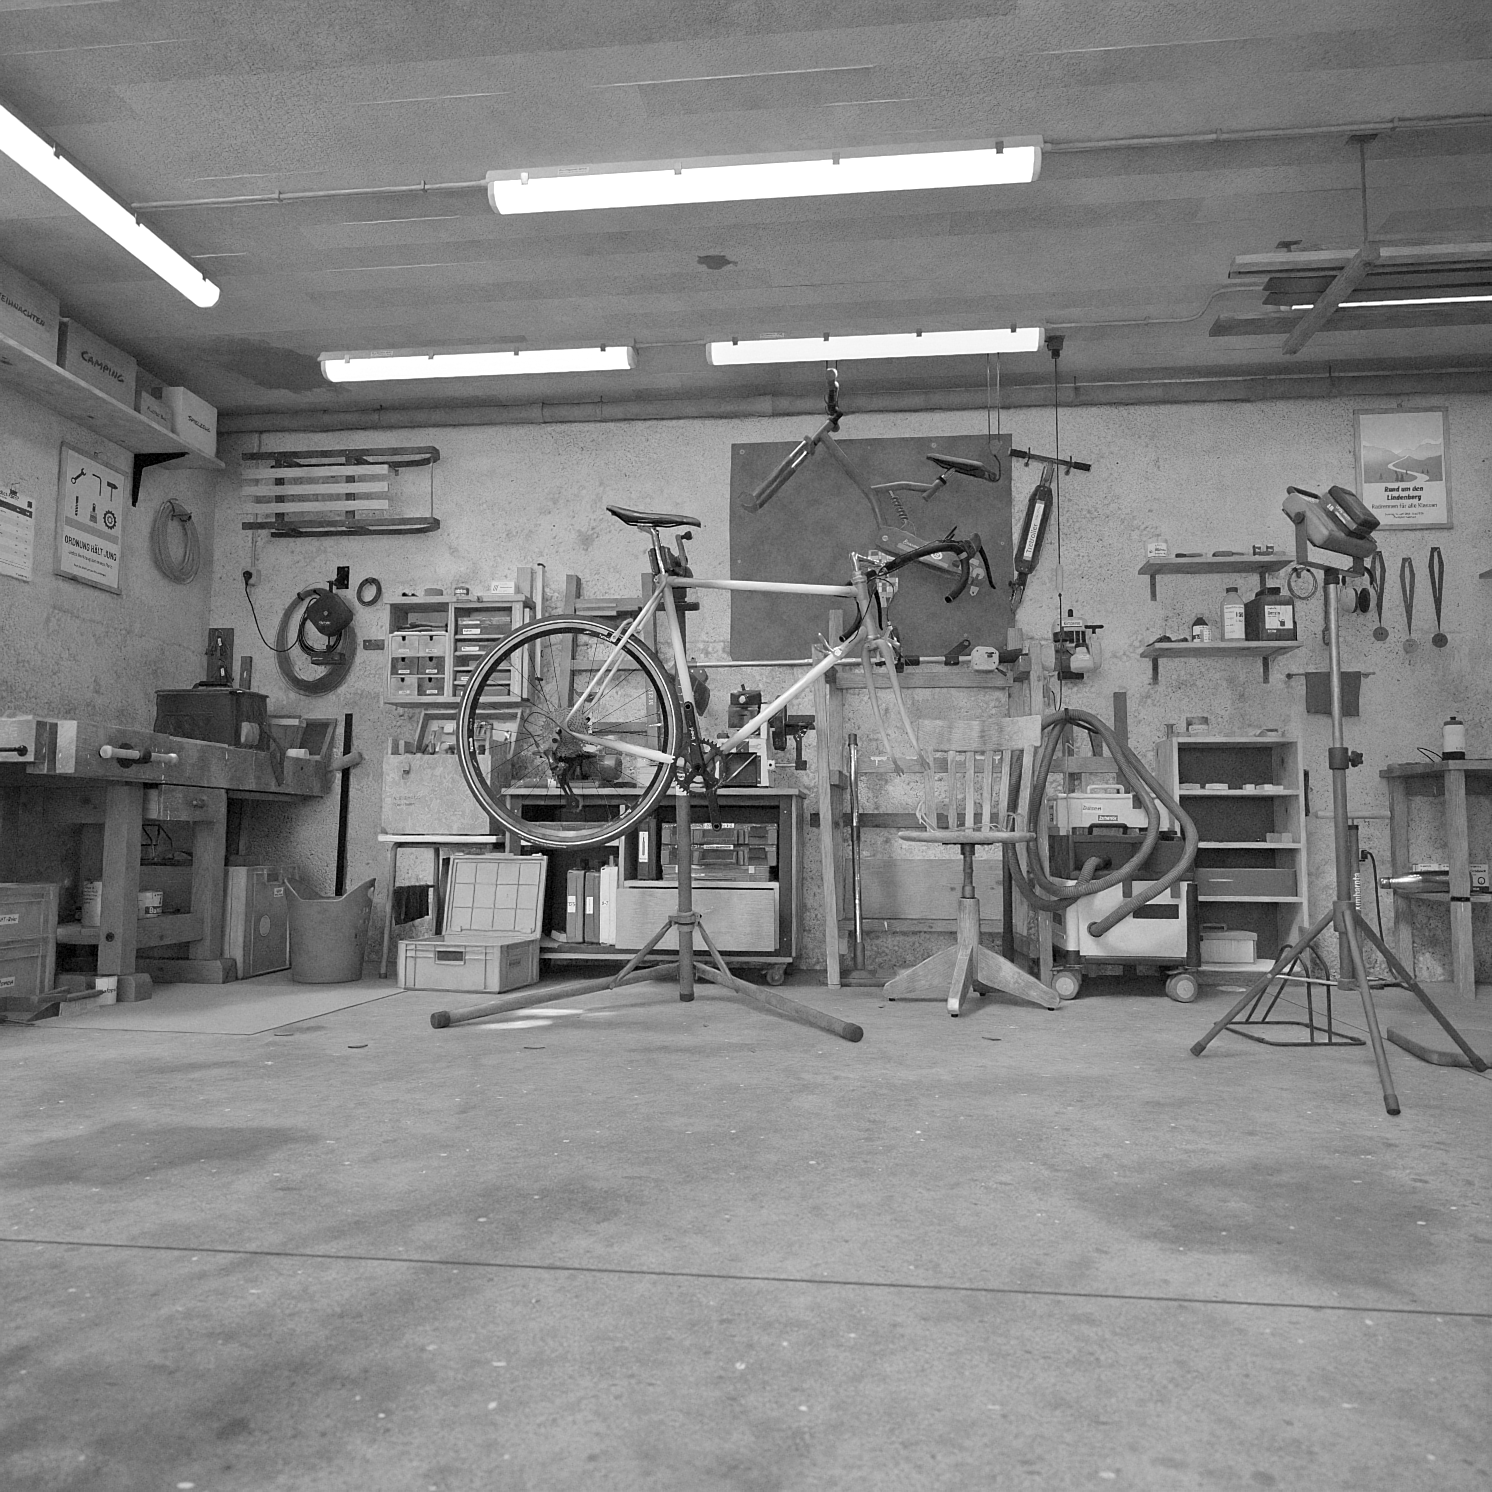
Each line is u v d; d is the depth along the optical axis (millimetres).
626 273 3810
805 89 2872
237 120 3009
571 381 4714
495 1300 1292
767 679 4756
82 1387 1082
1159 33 2667
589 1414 1037
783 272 3799
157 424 4275
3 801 3692
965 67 2787
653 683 3213
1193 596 4579
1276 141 3075
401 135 3070
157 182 3297
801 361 4506
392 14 2618
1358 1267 1407
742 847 4479
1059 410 4706
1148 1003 3700
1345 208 3396
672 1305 1280
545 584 4905
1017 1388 1091
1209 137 3027
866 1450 978
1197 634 4449
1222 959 4221
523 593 4764
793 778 4707
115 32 2682
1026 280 3843
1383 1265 1414
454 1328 1217
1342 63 2766
